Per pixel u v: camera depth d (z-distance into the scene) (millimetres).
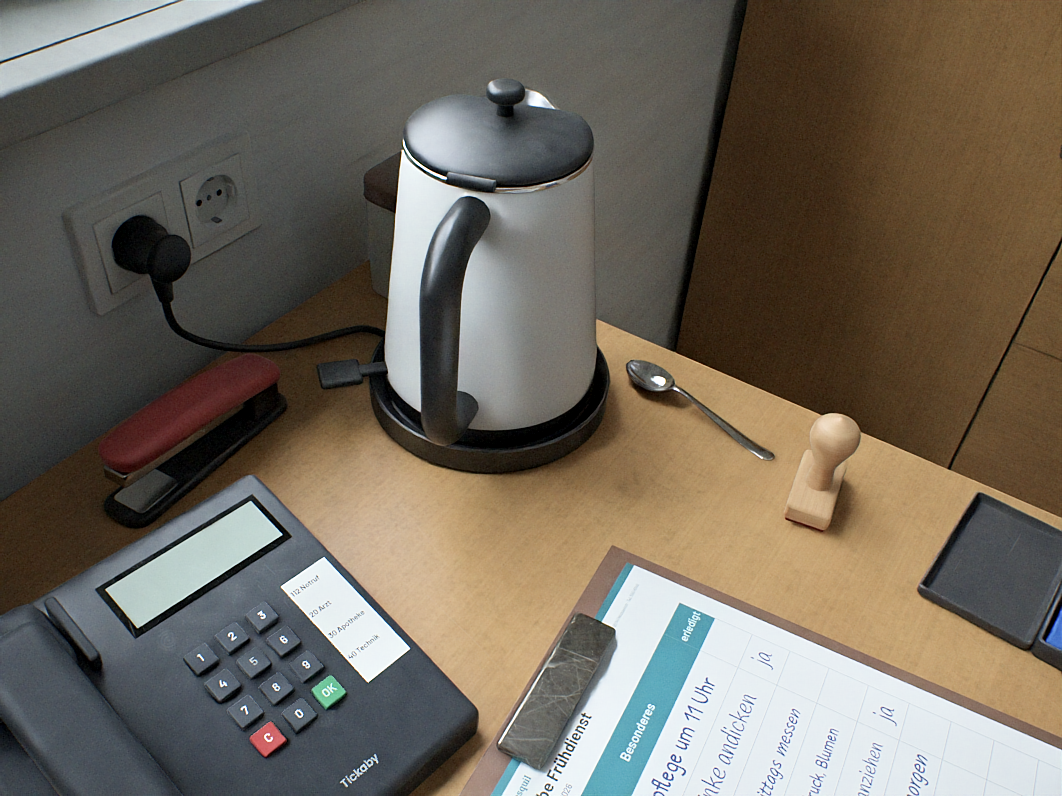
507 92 601
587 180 612
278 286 828
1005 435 1534
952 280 1443
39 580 607
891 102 1352
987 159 1323
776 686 578
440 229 551
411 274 636
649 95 1295
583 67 1113
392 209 773
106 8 613
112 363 710
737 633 603
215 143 697
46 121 549
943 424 1584
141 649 519
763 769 539
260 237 784
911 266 1466
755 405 767
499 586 623
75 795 438
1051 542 676
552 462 708
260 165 752
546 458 699
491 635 596
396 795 509
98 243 645
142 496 650
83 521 643
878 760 547
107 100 576
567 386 686
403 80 853
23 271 617
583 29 1078
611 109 1218
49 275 635
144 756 455
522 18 969
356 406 739
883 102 1357
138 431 624
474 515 666
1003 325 1438
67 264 643
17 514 644
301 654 536
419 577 625
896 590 641
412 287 640
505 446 696
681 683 575
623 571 633
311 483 679
